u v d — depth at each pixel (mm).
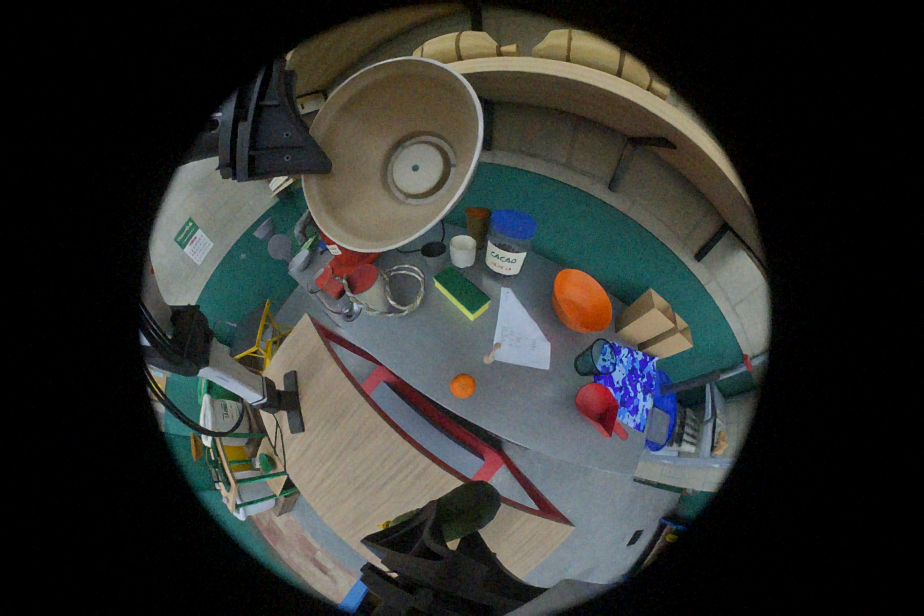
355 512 178
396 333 403
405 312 413
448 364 362
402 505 206
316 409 312
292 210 1189
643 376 273
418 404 954
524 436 276
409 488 232
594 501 504
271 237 392
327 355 387
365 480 233
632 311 305
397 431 307
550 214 384
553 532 131
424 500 217
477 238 485
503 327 398
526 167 307
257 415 651
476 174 396
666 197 115
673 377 377
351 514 172
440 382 344
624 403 265
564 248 444
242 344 653
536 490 348
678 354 307
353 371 1204
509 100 150
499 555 114
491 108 193
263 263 1138
